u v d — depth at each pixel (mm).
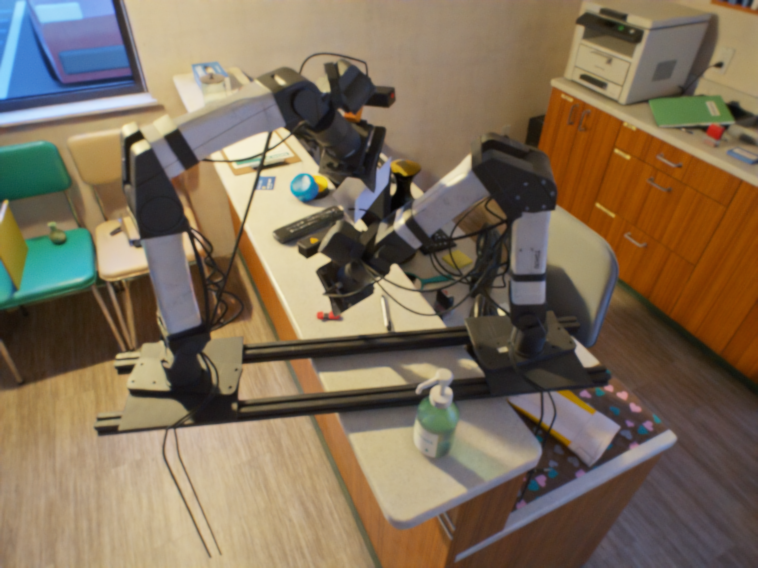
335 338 1037
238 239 824
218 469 1961
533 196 750
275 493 1892
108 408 2166
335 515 1833
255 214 1436
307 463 1986
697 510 1866
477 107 3162
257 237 1352
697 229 2245
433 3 2641
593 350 2457
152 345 1008
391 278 1231
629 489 1348
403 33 2666
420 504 808
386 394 933
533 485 1157
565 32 3116
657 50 2349
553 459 1207
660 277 2486
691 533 1802
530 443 894
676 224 2332
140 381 927
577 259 1488
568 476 1175
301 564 1706
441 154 3259
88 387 2248
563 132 2808
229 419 881
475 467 858
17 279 2039
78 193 2431
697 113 2293
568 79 2758
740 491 1924
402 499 814
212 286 2413
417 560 1216
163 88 2322
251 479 1932
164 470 1955
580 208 2843
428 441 836
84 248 2258
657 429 1274
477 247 1515
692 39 2407
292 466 1975
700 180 2174
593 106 2578
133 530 1783
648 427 1278
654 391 2275
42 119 2167
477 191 778
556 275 1607
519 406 1305
